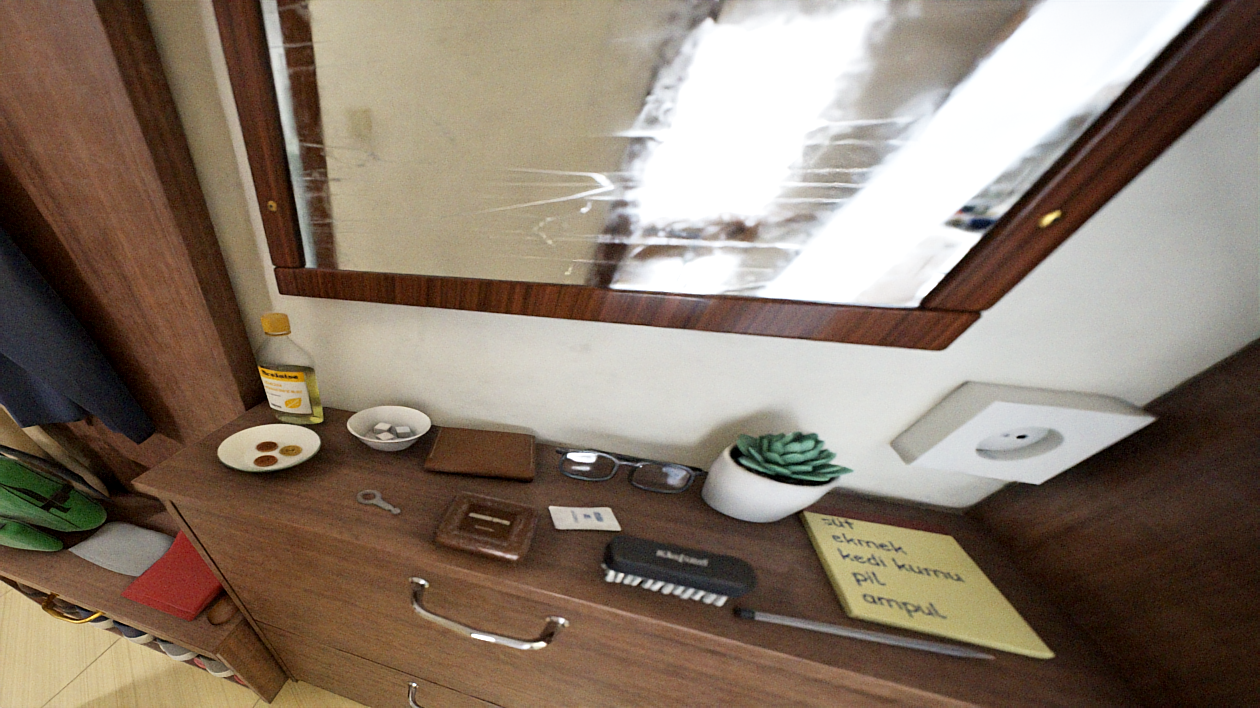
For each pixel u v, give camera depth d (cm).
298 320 52.1
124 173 43.0
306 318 51.5
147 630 82.9
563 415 49.0
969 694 26.6
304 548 45.6
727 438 44.2
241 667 83.4
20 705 103.3
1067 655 28.6
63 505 84.5
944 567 34.1
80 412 69.6
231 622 76.3
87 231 50.1
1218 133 22.4
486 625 44.1
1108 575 29.7
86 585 83.5
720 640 30.1
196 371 62.2
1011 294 29.4
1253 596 23.7
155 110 36.2
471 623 45.0
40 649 115.4
